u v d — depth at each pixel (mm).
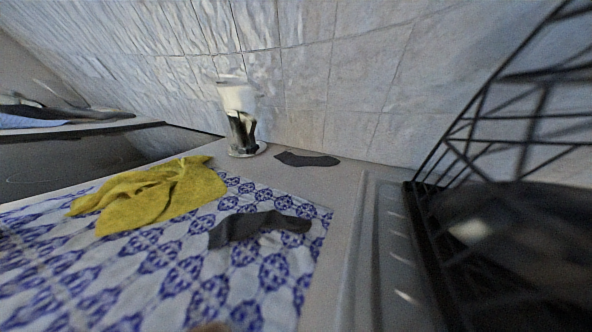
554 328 170
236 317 162
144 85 807
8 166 483
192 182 338
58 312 187
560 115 198
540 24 176
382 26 284
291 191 329
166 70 654
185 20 479
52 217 297
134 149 587
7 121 742
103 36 725
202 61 532
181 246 229
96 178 423
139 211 277
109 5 603
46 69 1237
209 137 706
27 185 407
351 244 218
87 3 653
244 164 442
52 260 233
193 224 261
